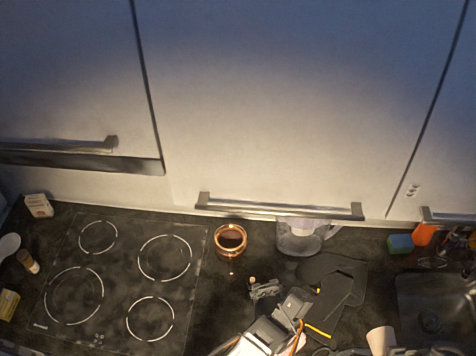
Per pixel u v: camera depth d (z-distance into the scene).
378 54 0.407
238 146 0.545
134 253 1.122
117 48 0.438
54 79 0.481
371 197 0.598
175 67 0.454
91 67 0.462
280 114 0.493
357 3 0.364
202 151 0.561
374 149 0.519
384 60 0.412
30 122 0.550
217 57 0.438
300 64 0.433
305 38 0.406
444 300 1.176
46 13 0.401
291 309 0.677
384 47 0.399
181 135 0.541
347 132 0.502
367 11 0.369
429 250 1.112
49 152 0.607
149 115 0.518
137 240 1.160
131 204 1.248
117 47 0.437
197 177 0.606
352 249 1.129
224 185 0.614
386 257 1.101
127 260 1.102
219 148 0.552
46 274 1.049
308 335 0.925
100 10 0.398
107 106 0.512
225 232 1.124
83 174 1.157
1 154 0.621
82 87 0.489
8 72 0.475
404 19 0.368
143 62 0.465
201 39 0.421
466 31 0.362
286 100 0.475
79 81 0.481
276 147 0.539
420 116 0.464
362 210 0.625
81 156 0.599
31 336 0.890
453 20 0.356
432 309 1.155
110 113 0.521
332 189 0.593
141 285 1.039
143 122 0.529
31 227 1.187
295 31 0.401
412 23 0.370
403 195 0.585
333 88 0.452
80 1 0.389
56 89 0.495
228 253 1.042
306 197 0.615
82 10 0.398
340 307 0.975
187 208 1.227
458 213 0.605
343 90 0.452
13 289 0.999
